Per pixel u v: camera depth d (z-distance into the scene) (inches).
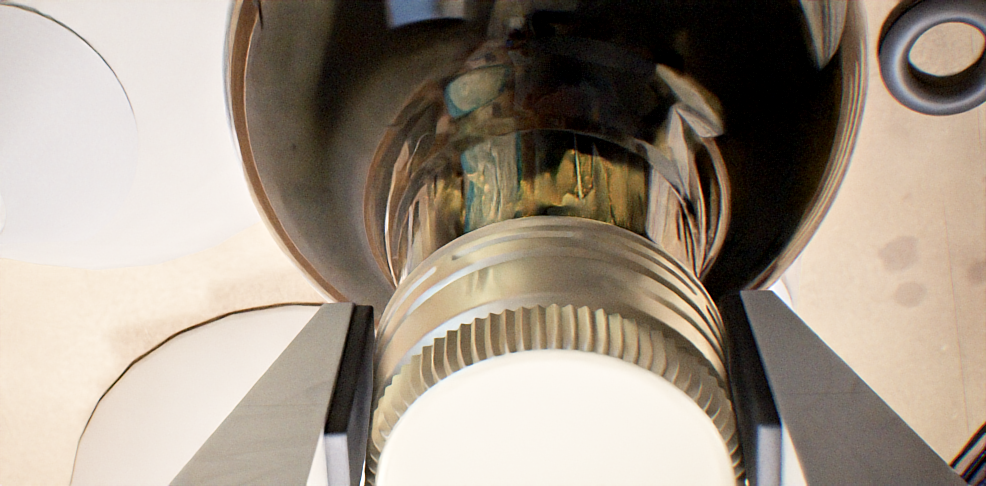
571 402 6.22
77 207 14.88
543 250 6.64
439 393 6.25
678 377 6.20
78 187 14.73
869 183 17.82
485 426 6.30
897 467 5.68
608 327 6.24
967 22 16.56
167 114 15.36
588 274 6.48
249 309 19.24
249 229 18.74
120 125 14.92
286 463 6.03
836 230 18.11
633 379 6.15
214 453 6.15
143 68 15.08
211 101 15.79
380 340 7.04
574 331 6.17
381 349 6.93
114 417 19.66
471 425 6.31
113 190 15.17
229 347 19.03
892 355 18.79
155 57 15.17
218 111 15.93
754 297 7.24
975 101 16.93
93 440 19.95
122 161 15.06
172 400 19.12
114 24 14.92
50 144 14.38
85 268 18.48
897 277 18.32
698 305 6.74
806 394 6.28
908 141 17.55
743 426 6.64
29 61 14.45
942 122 17.42
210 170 16.34
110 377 19.85
